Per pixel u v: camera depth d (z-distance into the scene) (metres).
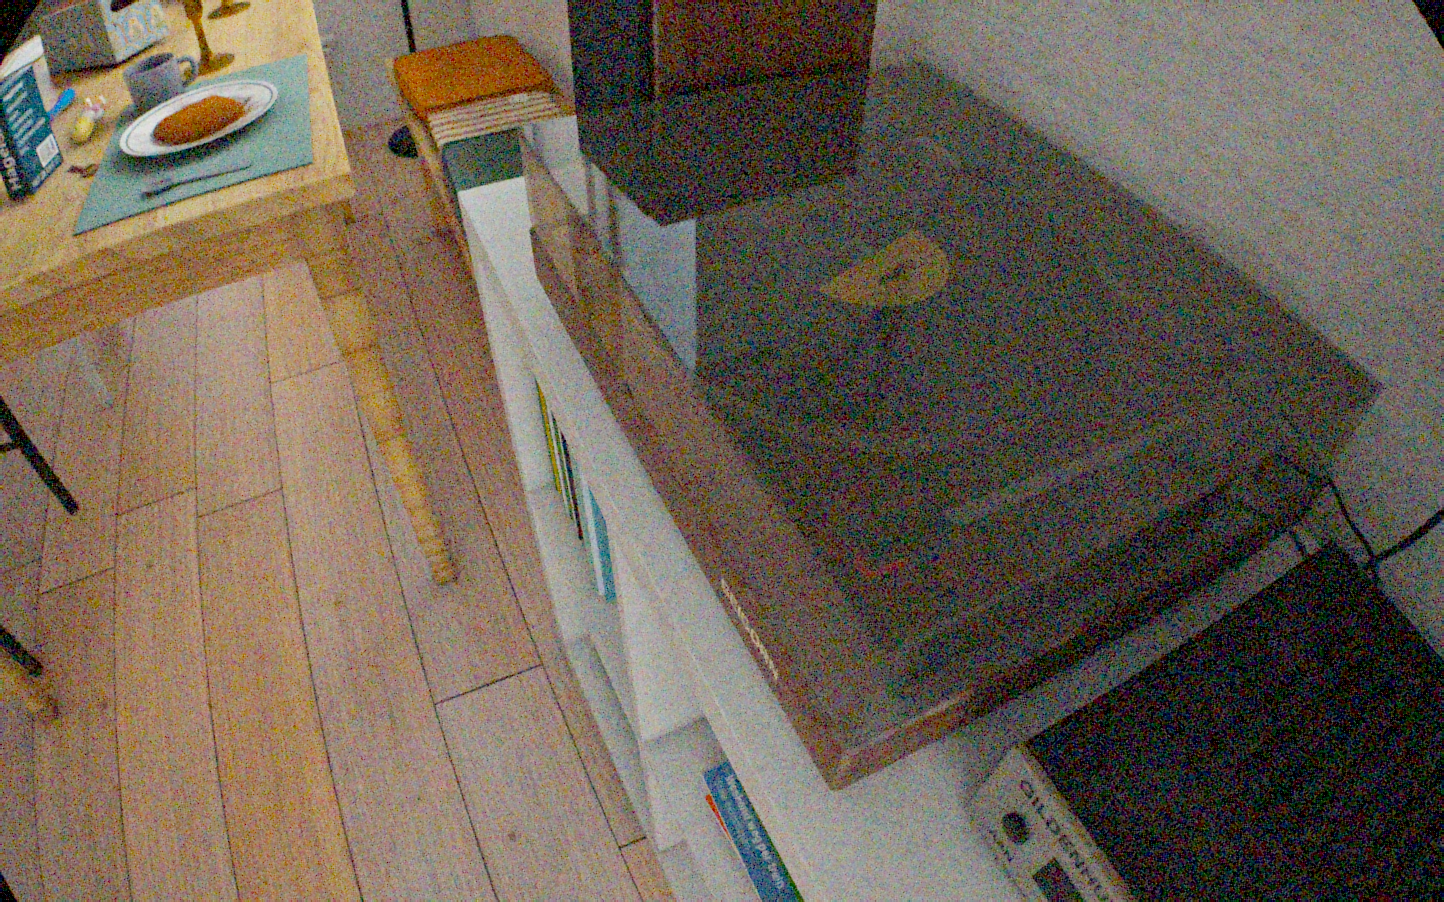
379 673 1.230
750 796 0.391
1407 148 0.345
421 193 2.234
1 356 0.743
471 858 1.045
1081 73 0.539
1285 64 0.395
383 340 1.781
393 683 1.220
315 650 1.251
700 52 0.552
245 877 0.995
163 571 1.337
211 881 0.984
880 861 0.340
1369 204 0.379
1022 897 0.328
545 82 1.599
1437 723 0.296
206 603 1.298
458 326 1.817
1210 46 0.436
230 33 1.156
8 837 0.963
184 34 1.182
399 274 1.957
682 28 0.532
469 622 1.301
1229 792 0.283
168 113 0.896
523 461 0.937
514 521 1.444
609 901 1.016
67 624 1.245
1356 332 0.414
